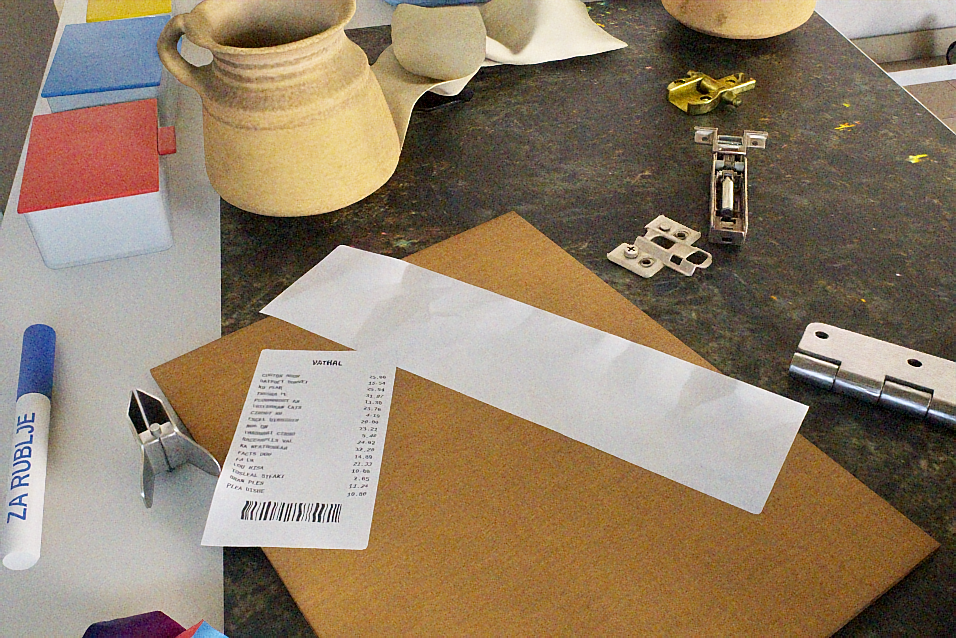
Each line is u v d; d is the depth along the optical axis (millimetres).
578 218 545
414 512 389
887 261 509
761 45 700
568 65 685
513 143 608
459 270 506
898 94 641
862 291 491
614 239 529
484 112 638
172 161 608
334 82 505
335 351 461
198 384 447
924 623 350
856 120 618
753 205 550
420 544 377
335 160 516
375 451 413
